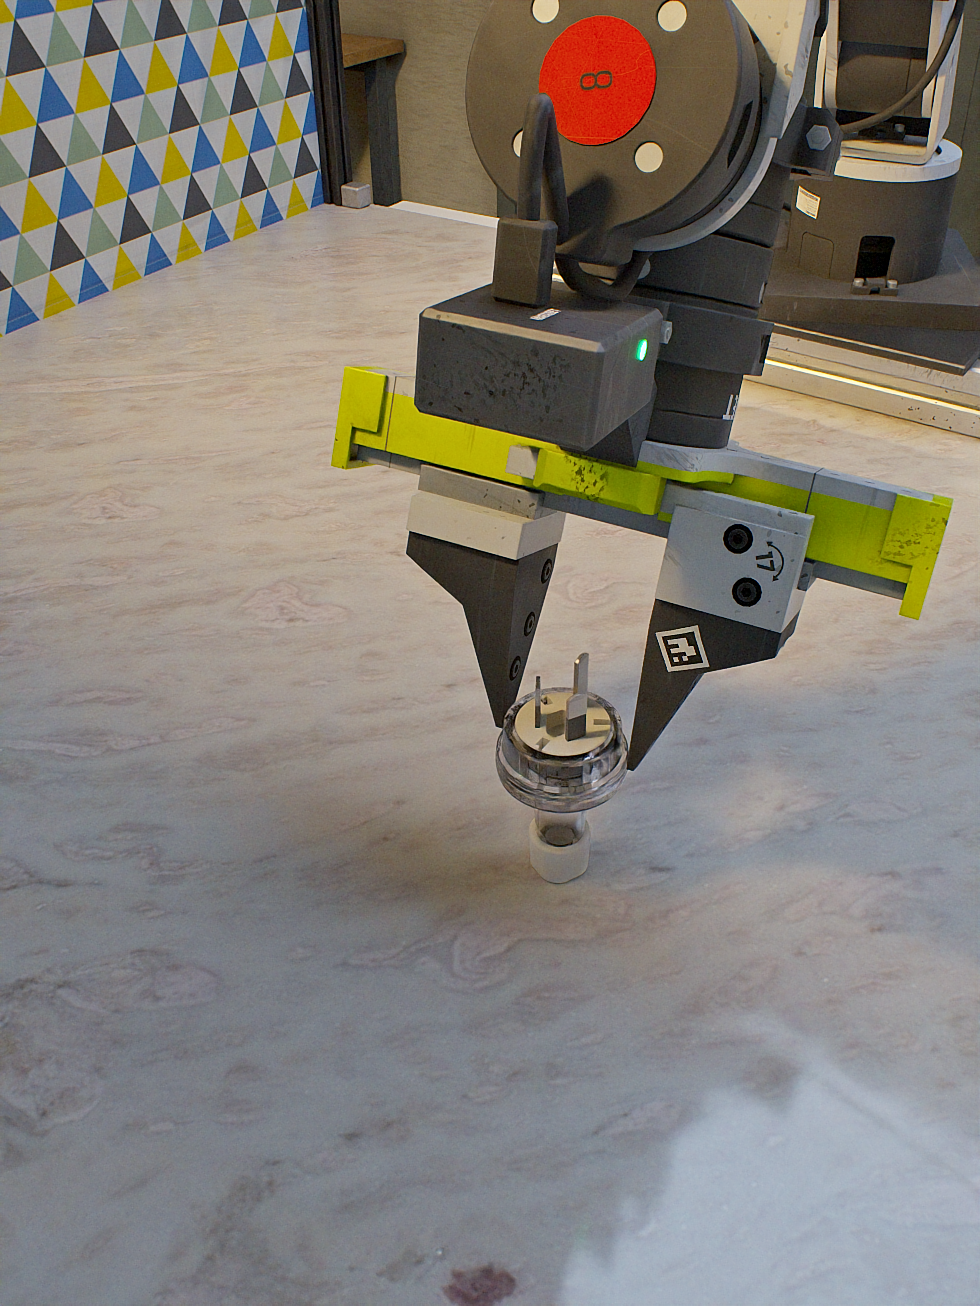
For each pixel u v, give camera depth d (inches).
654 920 15.29
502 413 9.73
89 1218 12.15
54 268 31.98
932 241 26.53
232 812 16.95
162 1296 11.51
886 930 15.09
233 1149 12.79
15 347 30.67
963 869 15.89
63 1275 11.66
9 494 24.42
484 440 14.05
